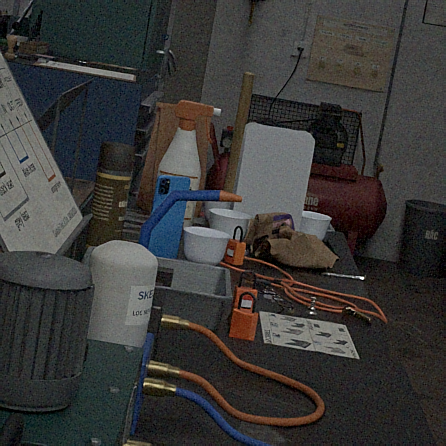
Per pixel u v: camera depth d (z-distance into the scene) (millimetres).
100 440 991
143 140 4458
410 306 6254
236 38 7174
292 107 7233
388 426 1602
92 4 4690
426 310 6227
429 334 5741
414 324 5885
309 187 6933
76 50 4719
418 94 7211
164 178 2398
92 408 1071
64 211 1602
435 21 7138
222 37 7174
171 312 1975
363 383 1773
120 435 1067
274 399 1631
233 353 1810
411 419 1647
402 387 1787
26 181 1477
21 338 1016
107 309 1413
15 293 1005
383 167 7282
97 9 4693
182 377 1495
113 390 1120
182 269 2169
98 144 4021
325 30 7144
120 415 1066
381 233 7345
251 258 2576
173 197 1684
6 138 1476
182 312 1975
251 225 2649
